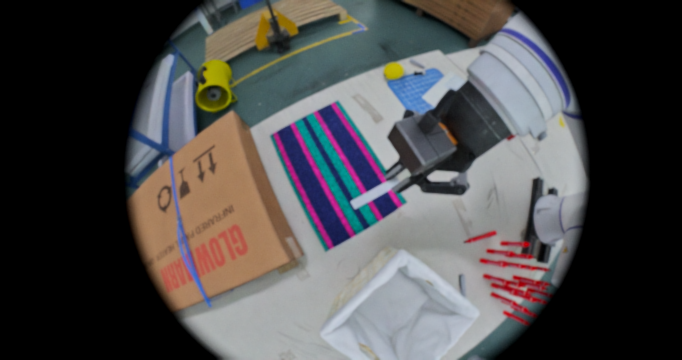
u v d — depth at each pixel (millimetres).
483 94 128
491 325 423
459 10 1559
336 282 495
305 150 614
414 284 468
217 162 438
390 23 1960
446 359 394
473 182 583
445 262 507
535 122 111
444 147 135
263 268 361
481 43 1921
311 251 523
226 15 2351
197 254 362
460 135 156
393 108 669
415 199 568
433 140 135
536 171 594
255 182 425
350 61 1699
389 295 471
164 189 413
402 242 530
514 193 568
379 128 642
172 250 358
